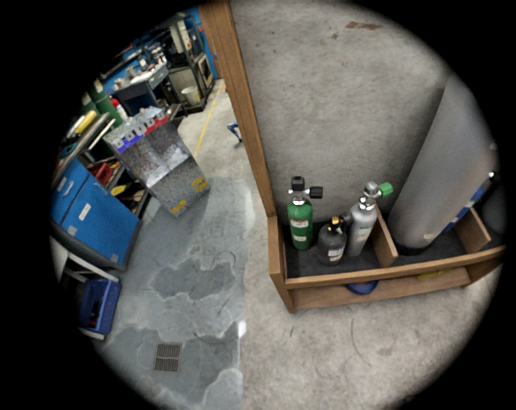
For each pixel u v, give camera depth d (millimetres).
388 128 521
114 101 2022
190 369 1104
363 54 373
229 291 1371
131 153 1532
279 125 506
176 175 1640
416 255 731
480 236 624
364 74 408
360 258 759
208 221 1763
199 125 2866
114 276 1553
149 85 2134
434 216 538
